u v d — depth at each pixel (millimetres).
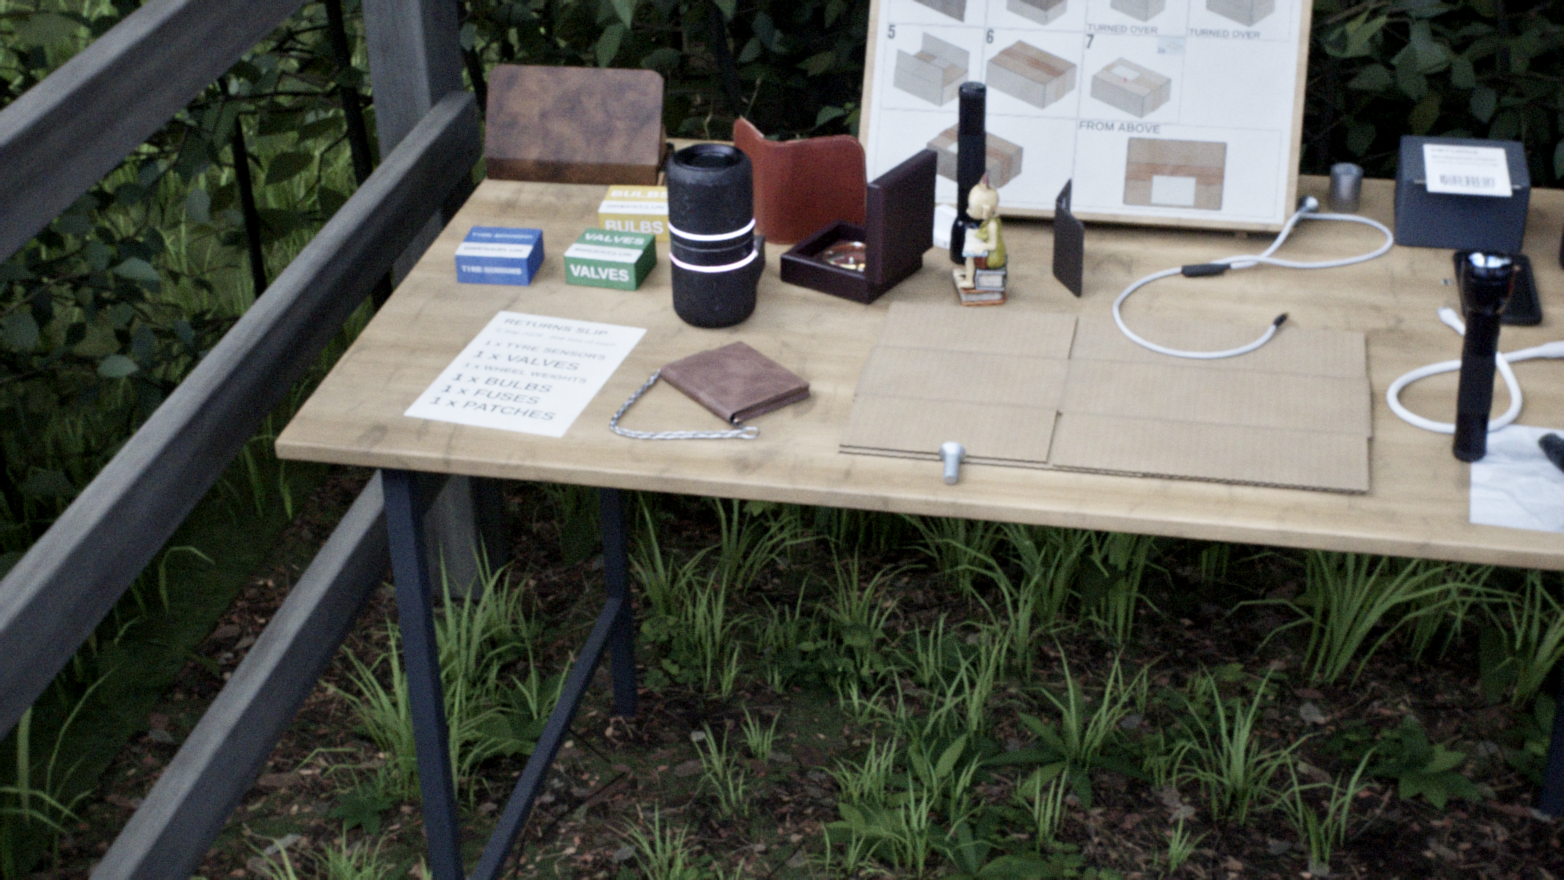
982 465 1915
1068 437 1938
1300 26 2276
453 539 3089
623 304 2195
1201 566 3165
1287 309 2154
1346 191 2328
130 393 3485
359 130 3078
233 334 2256
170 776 2194
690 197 2075
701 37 3731
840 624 3001
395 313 2189
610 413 2008
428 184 2680
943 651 2973
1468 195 2227
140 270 2401
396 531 2046
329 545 2549
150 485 2045
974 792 2657
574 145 2437
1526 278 2196
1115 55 2307
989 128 2327
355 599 2559
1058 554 2909
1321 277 2212
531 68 2445
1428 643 2982
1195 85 2291
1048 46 2320
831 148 2264
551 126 2441
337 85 3131
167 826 2136
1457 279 2181
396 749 2722
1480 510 1836
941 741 2811
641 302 2198
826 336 2127
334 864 2602
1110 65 2308
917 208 2175
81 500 1985
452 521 3074
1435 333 2105
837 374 2062
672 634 3002
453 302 2207
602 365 2086
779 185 2272
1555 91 2841
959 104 2183
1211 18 2292
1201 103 2290
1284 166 2272
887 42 2351
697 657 2997
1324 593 2934
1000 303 2174
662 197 2334
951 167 2333
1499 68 3132
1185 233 2307
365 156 3106
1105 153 2305
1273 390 2002
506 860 2412
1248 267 2235
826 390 2036
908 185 2146
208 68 2091
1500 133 2991
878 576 3030
